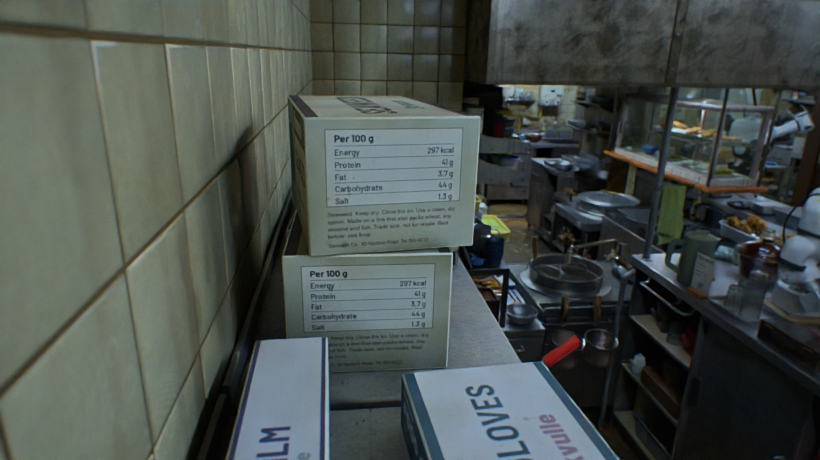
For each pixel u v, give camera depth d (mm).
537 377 393
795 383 1669
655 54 1832
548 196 5584
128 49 255
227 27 482
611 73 1834
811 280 1815
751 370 1856
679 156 3485
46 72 181
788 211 3158
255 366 380
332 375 469
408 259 446
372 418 415
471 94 2517
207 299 390
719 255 2509
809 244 1769
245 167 562
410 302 459
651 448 2502
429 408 355
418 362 478
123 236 245
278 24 902
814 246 1770
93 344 212
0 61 156
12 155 161
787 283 1842
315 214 421
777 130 3833
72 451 194
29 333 169
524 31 1754
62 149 191
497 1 1713
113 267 232
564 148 6950
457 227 457
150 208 279
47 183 181
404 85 2082
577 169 5336
